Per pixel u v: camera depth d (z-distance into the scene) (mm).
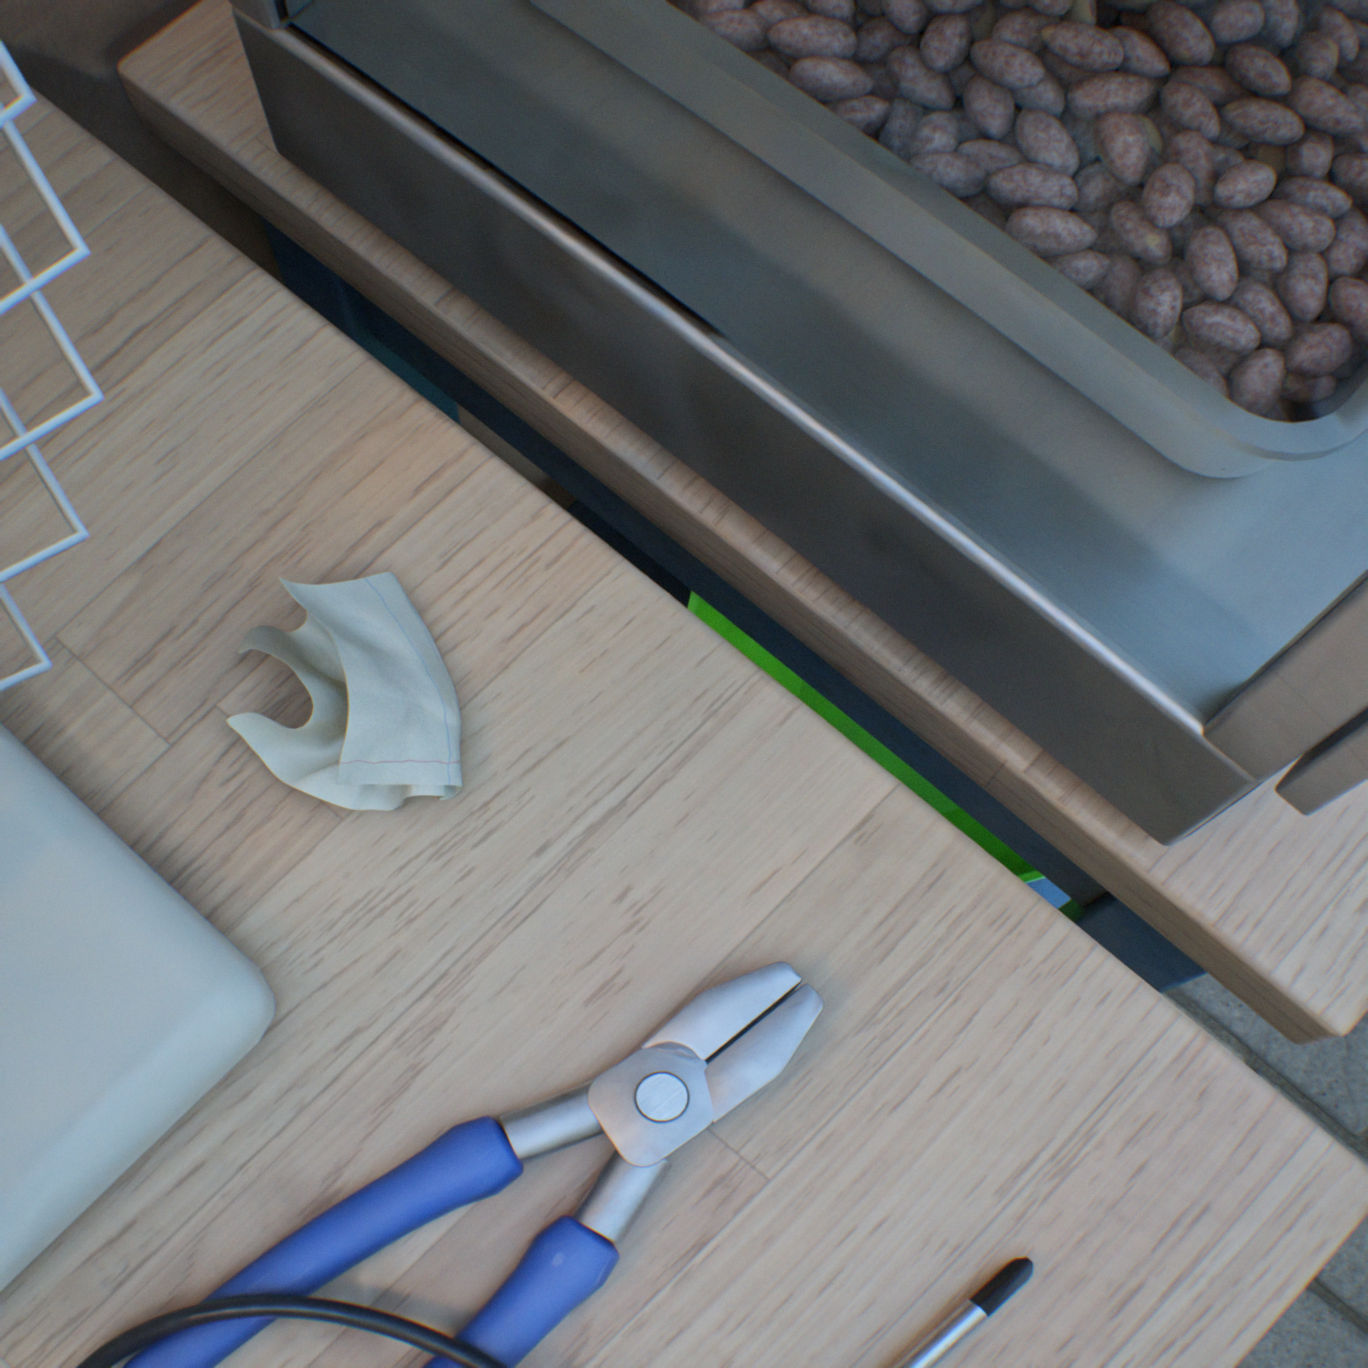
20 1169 356
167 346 443
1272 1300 382
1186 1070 397
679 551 624
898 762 1097
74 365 203
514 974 400
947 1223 386
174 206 456
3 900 372
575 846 409
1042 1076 396
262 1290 366
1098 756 434
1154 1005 401
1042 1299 382
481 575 427
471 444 437
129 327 445
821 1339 379
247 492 432
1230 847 464
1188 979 573
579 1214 375
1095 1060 397
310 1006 397
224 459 435
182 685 418
